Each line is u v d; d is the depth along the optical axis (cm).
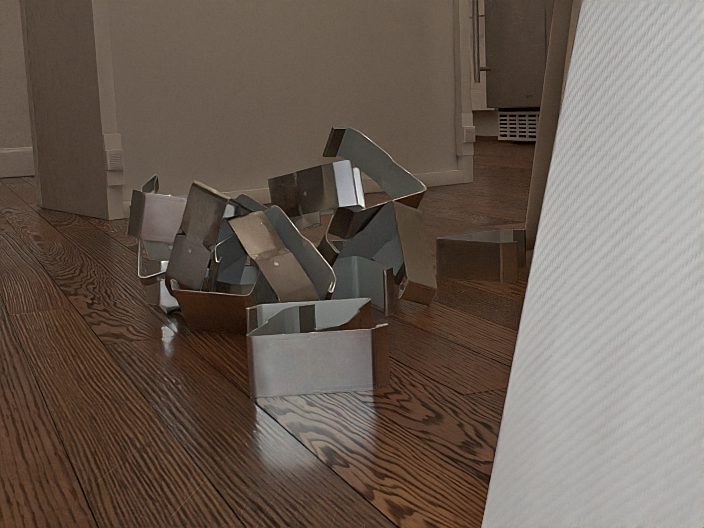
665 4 20.7
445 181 207.7
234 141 182.8
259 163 186.0
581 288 22.4
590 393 22.1
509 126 353.1
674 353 20.2
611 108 21.9
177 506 47.6
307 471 51.4
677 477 20.1
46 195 193.4
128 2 169.5
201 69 177.8
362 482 49.6
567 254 22.9
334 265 93.0
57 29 178.2
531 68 328.9
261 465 52.5
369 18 195.7
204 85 178.5
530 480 23.6
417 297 88.7
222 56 179.8
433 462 51.9
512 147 334.7
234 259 86.7
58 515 47.1
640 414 20.9
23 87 290.3
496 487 24.6
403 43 200.7
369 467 51.5
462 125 208.1
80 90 172.9
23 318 92.3
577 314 22.5
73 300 99.9
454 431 56.5
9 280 113.4
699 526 19.6
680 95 20.3
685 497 19.9
